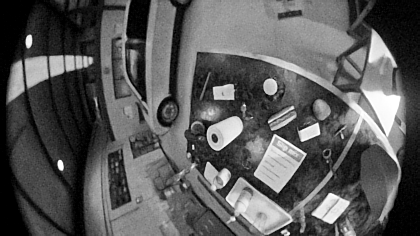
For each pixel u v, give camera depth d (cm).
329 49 37.5
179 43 217.3
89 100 479.6
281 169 43.4
